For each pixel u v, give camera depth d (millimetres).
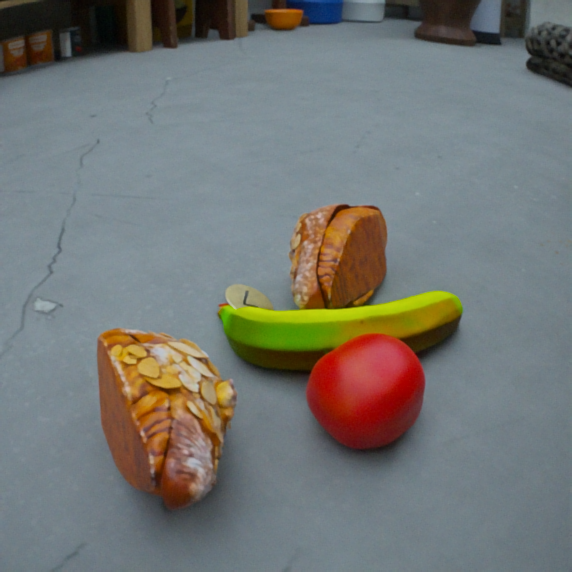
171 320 383
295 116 855
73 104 987
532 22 2186
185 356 244
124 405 221
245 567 221
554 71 1395
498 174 648
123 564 219
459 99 1023
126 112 902
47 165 676
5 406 303
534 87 1251
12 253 469
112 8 1800
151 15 1645
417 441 286
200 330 373
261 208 545
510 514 239
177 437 203
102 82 1174
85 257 461
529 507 241
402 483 262
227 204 554
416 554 225
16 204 567
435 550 226
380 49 1639
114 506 248
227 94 1001
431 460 274
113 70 1317
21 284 423
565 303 400
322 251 352
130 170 645
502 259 460
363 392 253
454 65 1438
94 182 614
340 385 259
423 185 605
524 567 211
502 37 2555
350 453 281
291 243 392
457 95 1057
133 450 215
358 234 366
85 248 475
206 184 601
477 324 378
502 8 2467
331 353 277
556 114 993
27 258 460
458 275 436
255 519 245
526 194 595
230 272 439
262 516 246
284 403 314
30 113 952
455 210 548
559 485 251
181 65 1326
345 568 220
